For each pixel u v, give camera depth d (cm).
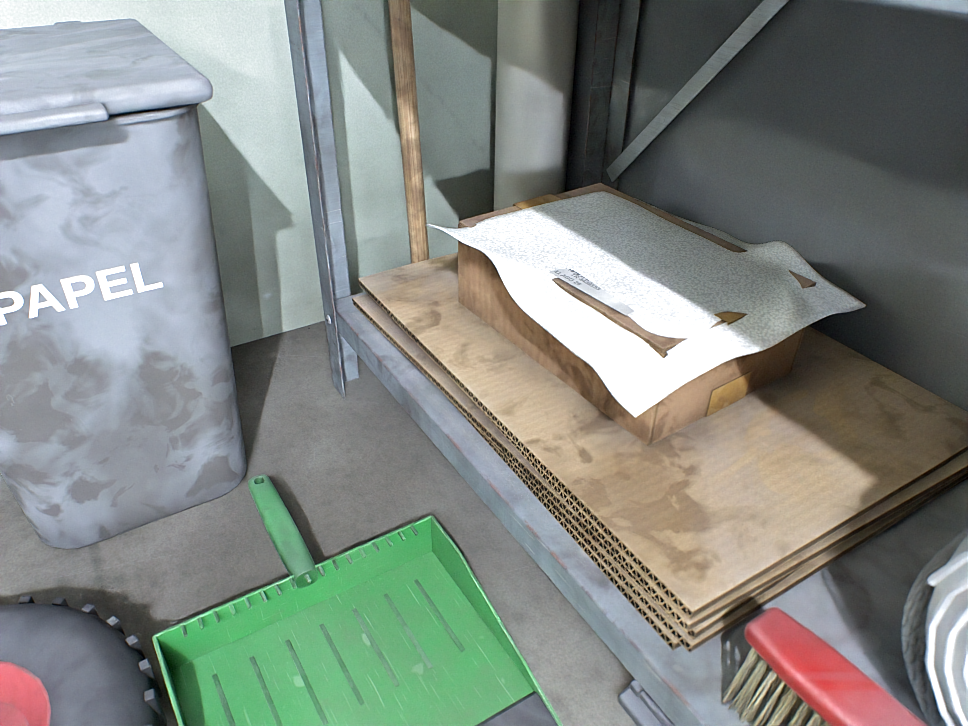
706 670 47.6
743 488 54.9
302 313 102.2
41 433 61.8
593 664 61.2
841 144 69.6
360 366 95.6
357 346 80.7
